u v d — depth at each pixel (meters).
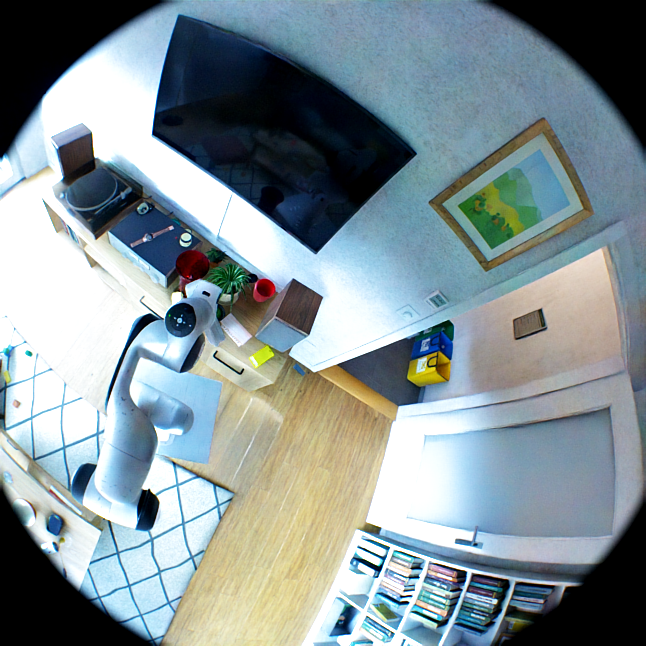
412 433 2.008
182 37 0.381
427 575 1.014
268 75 0.490
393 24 0.326
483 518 1.076
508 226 0.645
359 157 0.637
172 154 0.867
